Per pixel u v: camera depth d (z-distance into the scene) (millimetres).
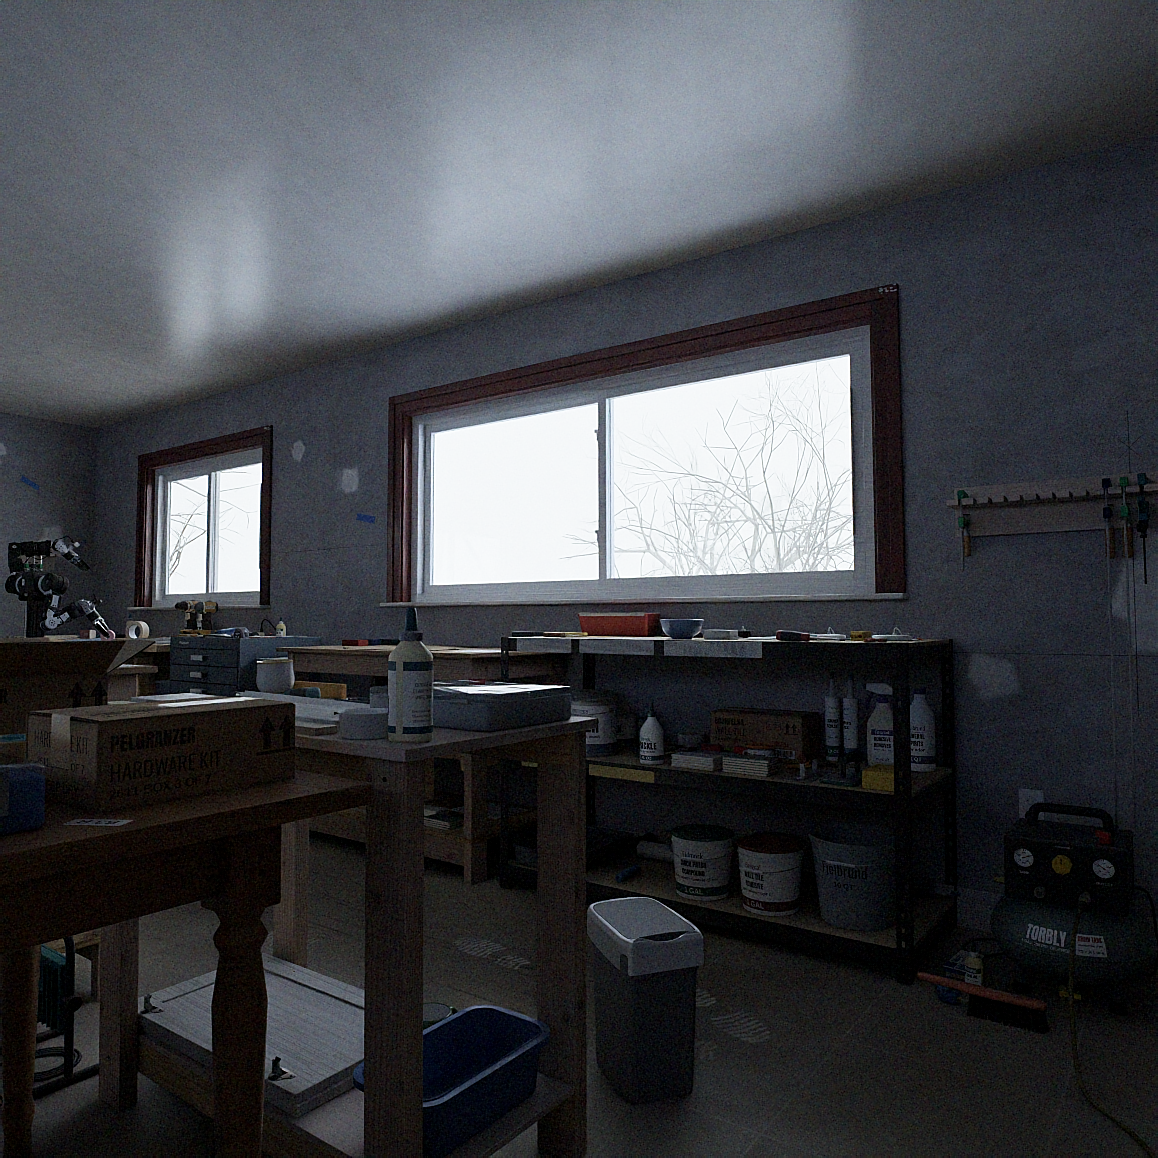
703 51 2145
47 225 3075
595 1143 1590
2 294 3727
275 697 1915
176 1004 1784
